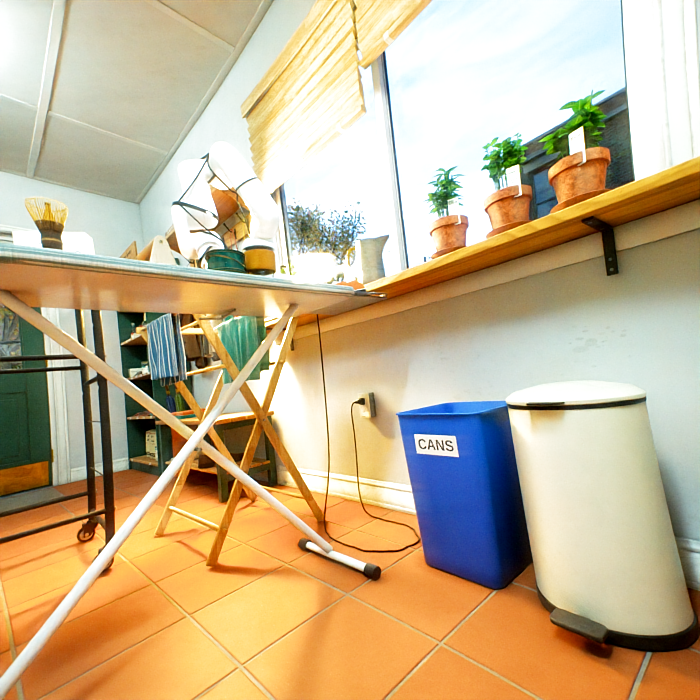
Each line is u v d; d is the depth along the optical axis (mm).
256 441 1518
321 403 2061
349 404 1898
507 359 1307
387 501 1723
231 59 2478
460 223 1241
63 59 2438
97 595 1313
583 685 749
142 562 1509
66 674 967
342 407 1937
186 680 873
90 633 1109
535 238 1084
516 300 1277
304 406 2175
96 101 2741
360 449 1855
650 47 1060
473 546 1069
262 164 2259
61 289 866
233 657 918
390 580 1136
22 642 1133
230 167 1159
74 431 3498
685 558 1013
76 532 2009
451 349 1461
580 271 1144
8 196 3433
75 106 2777
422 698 745
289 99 2052
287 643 931
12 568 1679
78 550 1751
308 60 1918
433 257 1294
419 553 1276
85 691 901
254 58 2345
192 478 2883
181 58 2456
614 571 834
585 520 853
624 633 830
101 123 2936
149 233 3908
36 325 868
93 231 3775
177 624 1075
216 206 2532
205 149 2897
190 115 2905
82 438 3528
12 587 1496
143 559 1535
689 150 973
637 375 1062
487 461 1044
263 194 1187
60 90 2648
